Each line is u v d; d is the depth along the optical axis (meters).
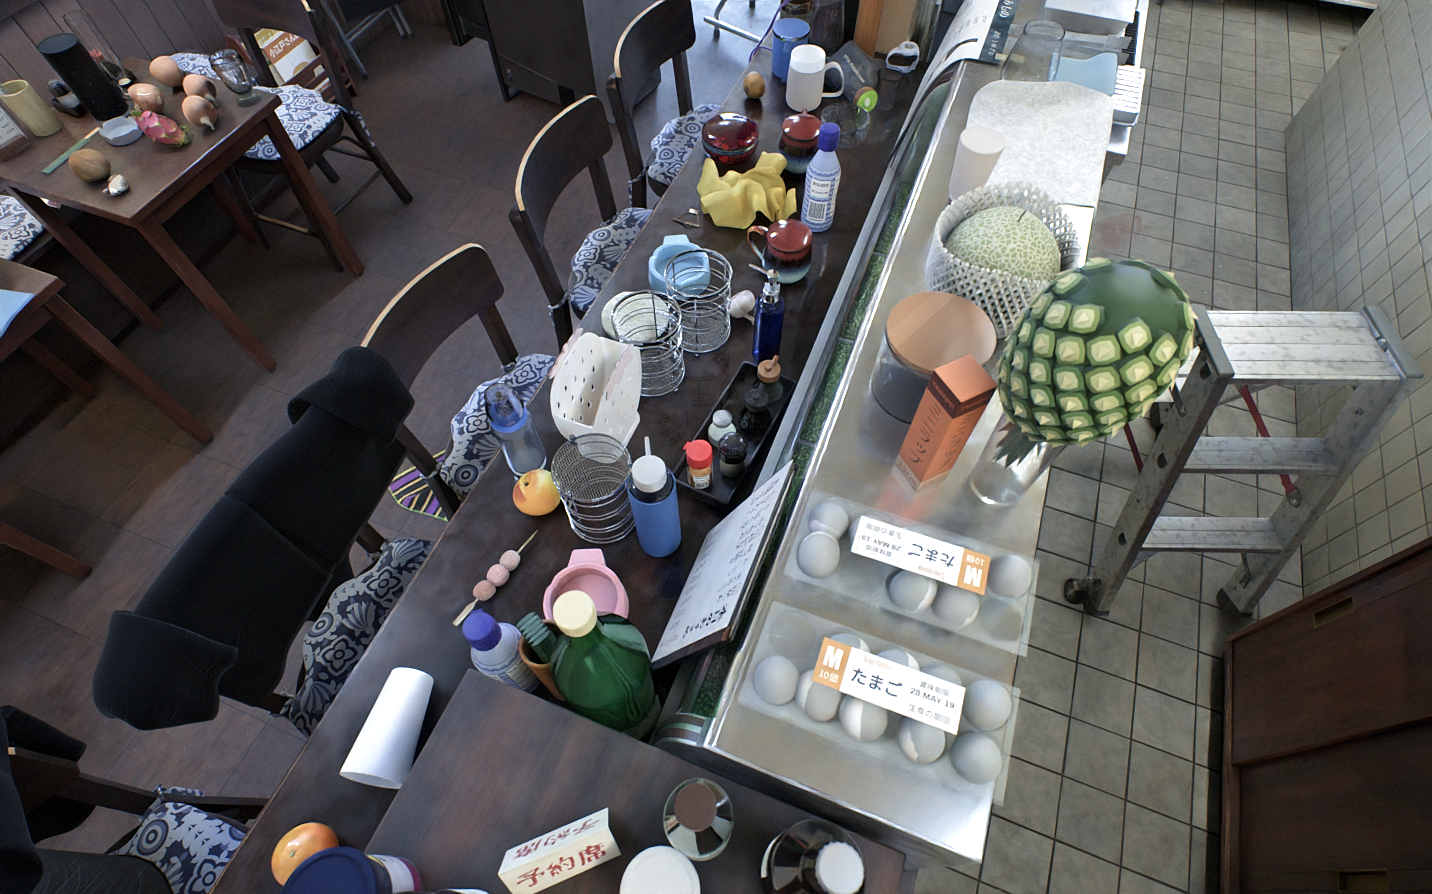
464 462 1.485
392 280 2.690
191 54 2.677
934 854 0.663
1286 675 1.609
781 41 1.633
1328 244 2.488
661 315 1.277
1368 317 1.547
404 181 2.993
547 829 0.668
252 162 2.356
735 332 1.291
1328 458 1.633
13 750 0.945
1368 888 1.269
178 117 2.062
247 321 2.587
